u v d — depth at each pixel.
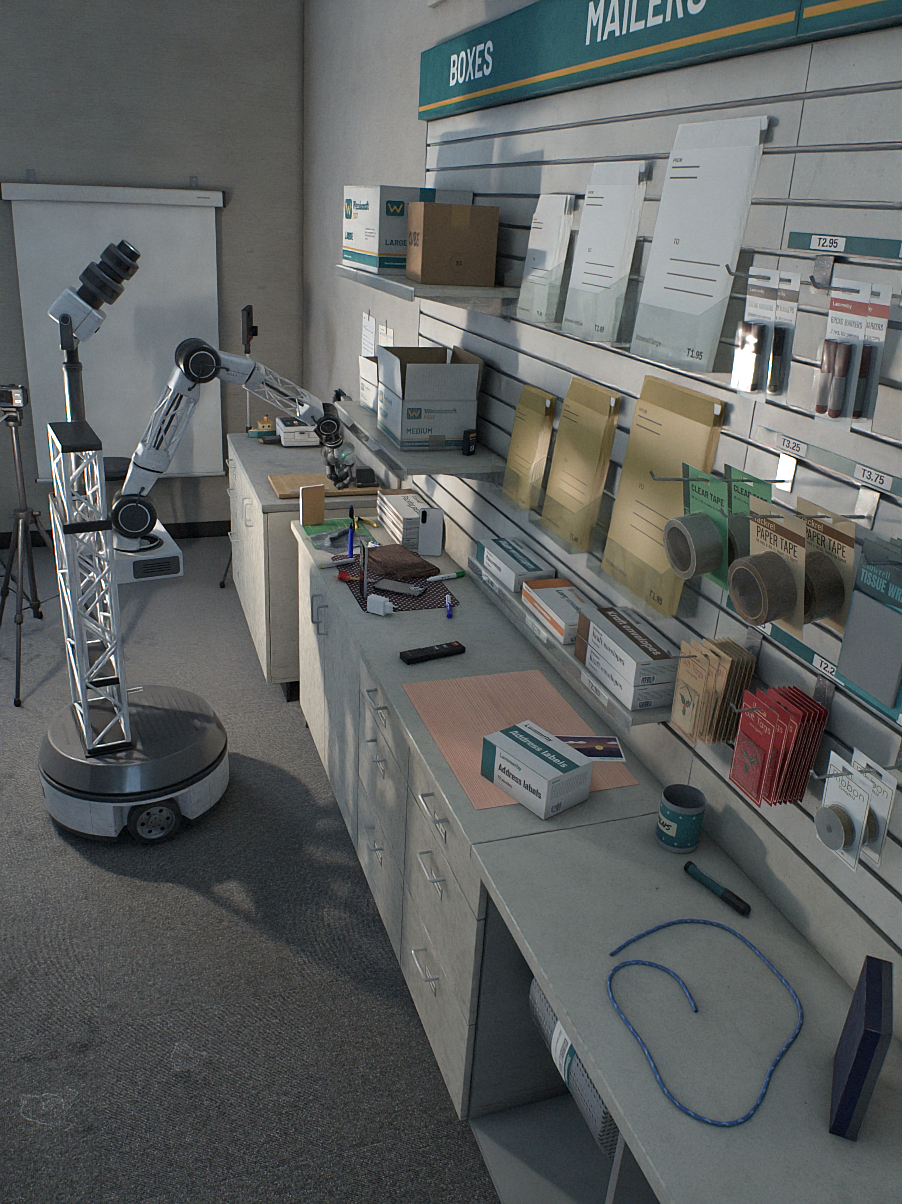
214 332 5.209
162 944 2.591
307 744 3.605
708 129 1.588
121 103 4.703
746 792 1.463
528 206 2.334
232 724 3.710
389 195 2.594
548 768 1.799
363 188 2.726
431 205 2.341
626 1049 1.302
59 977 2.453
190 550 5.491
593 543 2.144
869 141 1.262
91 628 2.782
